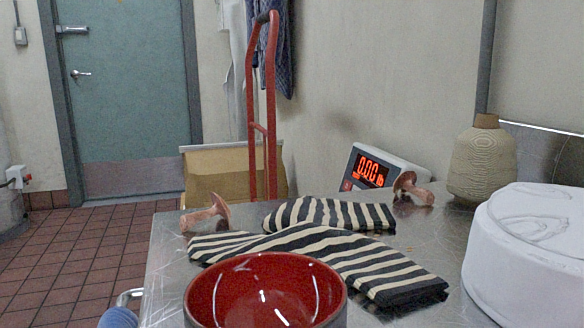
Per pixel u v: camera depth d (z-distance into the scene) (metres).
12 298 1.929
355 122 1.114
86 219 2.898
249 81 1.389
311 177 1.550
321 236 0.371
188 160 1.628
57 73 2.894
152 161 3.332
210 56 3.167
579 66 0.478
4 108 2.864
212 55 3.169
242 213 0.489
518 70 0.566
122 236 2.605
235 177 1.610
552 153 0.499
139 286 2.021
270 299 0.269
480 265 0.291
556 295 0.238
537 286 0.246
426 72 0.777
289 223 0.406
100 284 2.044
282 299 0.268
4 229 2.574
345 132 1.189
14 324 1.735
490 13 0.582
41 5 2.768
